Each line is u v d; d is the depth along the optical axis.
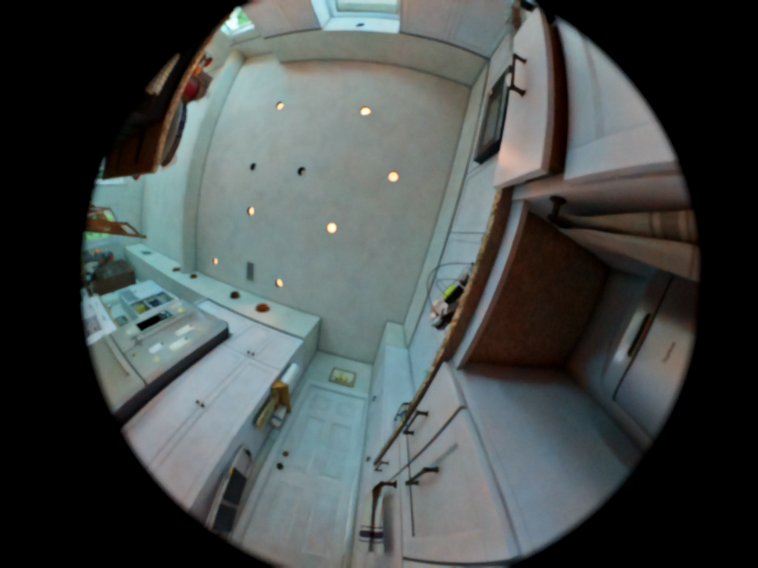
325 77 1.531
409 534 0.190
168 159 0.353
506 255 0.343
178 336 0.945
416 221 2.125
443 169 1.940
